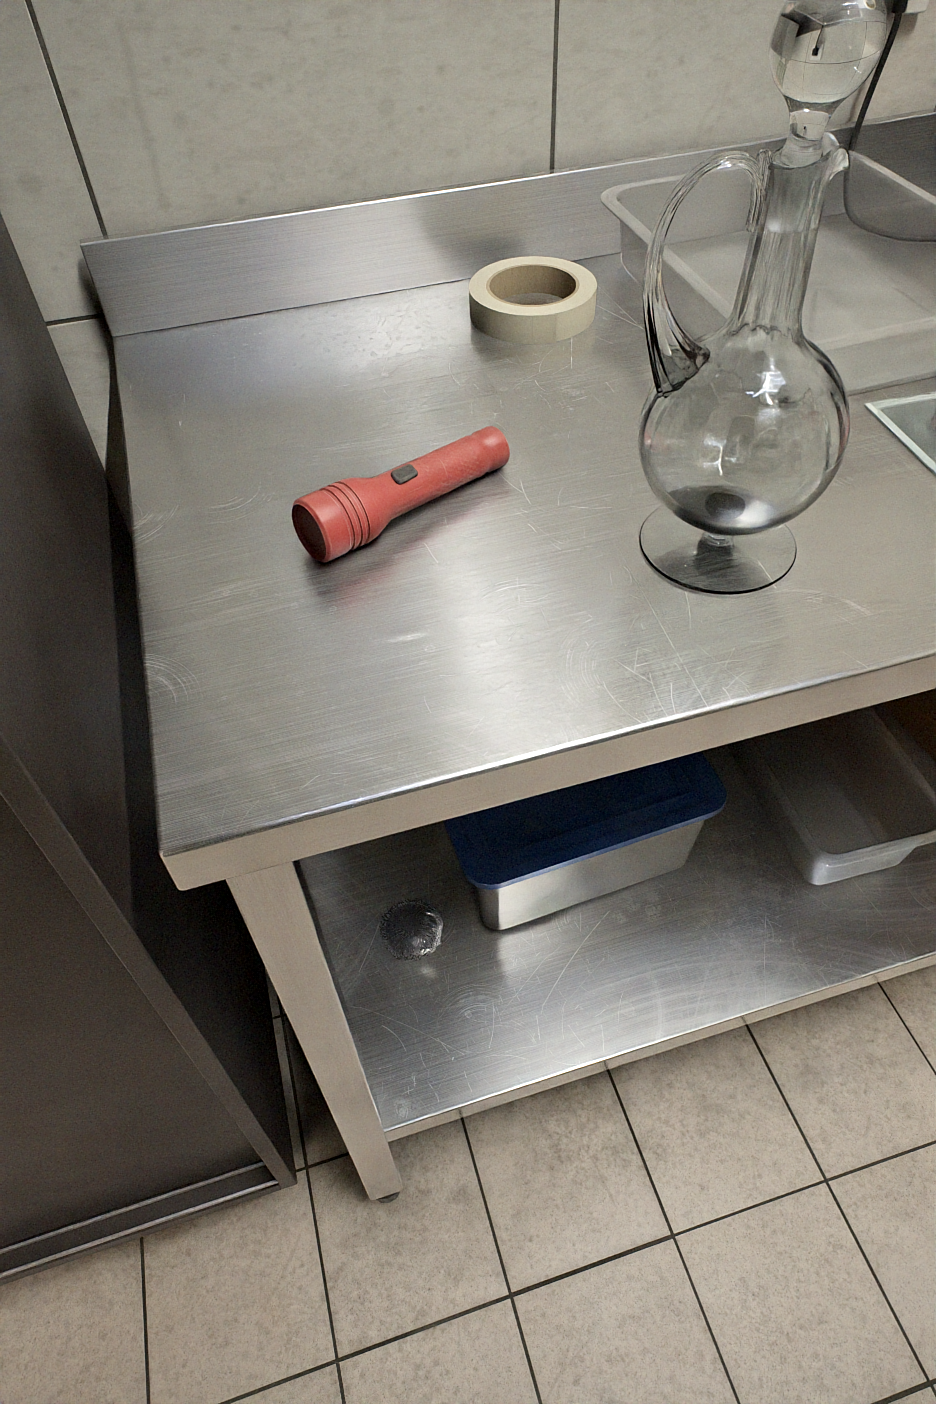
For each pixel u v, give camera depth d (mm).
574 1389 993
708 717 520
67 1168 891
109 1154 896
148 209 776
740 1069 1205
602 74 804
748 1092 1186
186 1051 727
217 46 712
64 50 688
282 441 705
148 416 734
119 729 690
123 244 769
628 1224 1092
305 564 609
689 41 806
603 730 508
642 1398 987
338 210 798
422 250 843
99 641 697
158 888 690
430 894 1106
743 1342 1016
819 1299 1039
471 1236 1089
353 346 798
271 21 710
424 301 849
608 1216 1098
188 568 610
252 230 790
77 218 767
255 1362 1018
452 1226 1096
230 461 690
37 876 564
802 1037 1230
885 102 896
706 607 570
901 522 618
